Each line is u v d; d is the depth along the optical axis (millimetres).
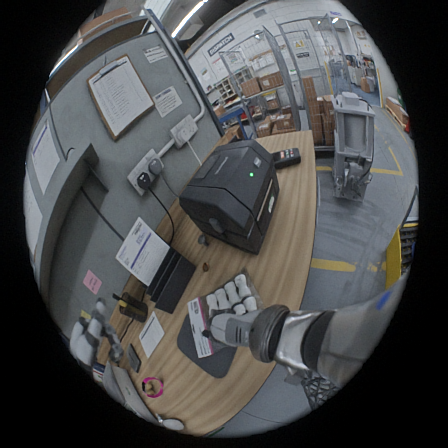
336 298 525
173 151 556
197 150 664
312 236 253
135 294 397
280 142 577
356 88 1855
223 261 354
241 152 317
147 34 314
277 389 269
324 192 1151
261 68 2735
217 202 244
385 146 577
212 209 260
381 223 447
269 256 292
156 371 158
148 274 336
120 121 335
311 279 772
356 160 656
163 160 520
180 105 561
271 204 343
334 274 653
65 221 179
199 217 356
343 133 640
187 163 620
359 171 620
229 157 332
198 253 422
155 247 368
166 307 292
